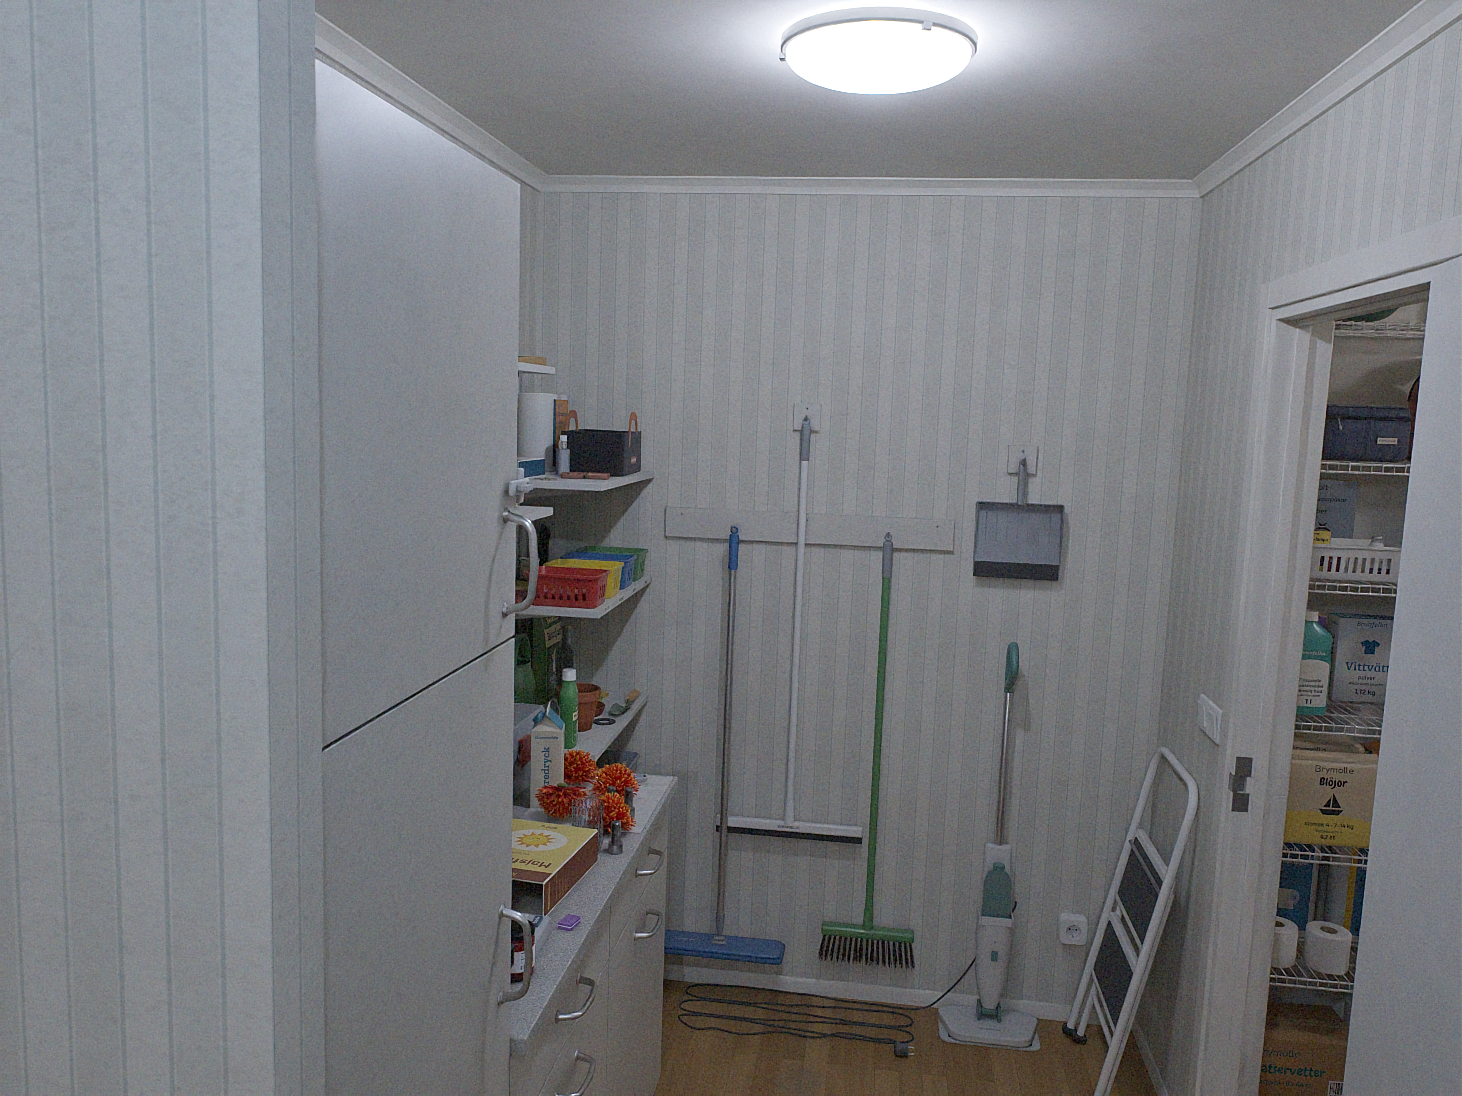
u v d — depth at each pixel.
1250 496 2.538
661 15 1.933
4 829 0.899
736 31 2.001
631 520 3.447
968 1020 3.348
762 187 3.260
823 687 3.423
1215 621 2.789
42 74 0.821
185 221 0.818
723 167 3.131
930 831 3.428
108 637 0.866
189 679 0.861
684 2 1.867
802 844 3.490
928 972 3.481
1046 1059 3.223
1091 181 3.111
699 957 3.581
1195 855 2.855
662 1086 3.030
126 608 0.861
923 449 3.299
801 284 3.293
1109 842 3.356
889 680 3.392
